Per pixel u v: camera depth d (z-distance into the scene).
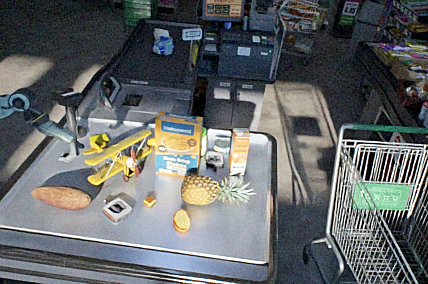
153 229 1.362
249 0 3.230
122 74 2.360
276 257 1.274
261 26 2.940
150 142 1.726
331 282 1.951
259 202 1.534
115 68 2.381
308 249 2.230
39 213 1.371
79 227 1.336
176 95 2.239
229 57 2.869
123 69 2.421
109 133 1.833
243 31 2.931
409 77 2.584
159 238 1.331
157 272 1.181
